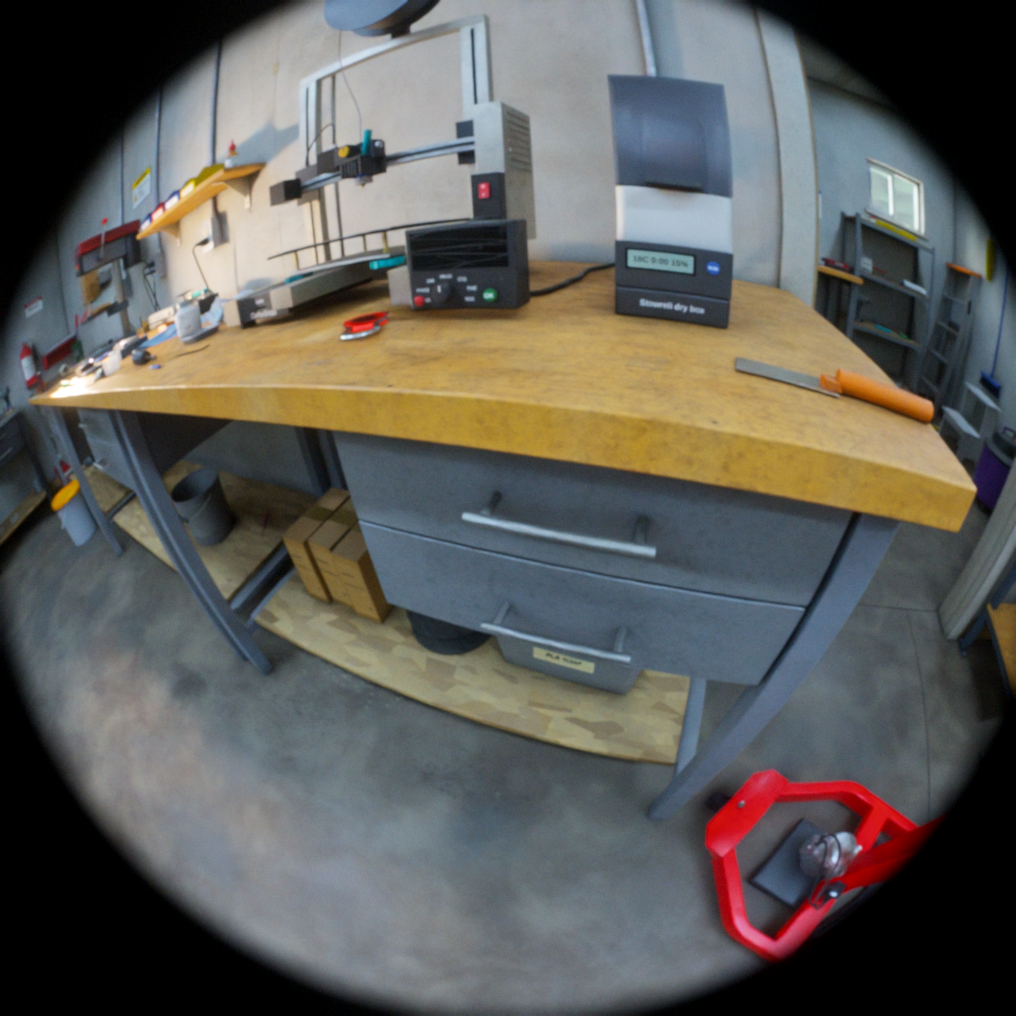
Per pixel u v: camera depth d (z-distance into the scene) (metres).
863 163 1.651
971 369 1.723
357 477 0.387
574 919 0.523
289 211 0.893
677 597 0.336
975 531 1.224
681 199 0.312
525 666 0.878
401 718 0.964
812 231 0.560
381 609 0.984
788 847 0.534
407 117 0.677
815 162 0.544
